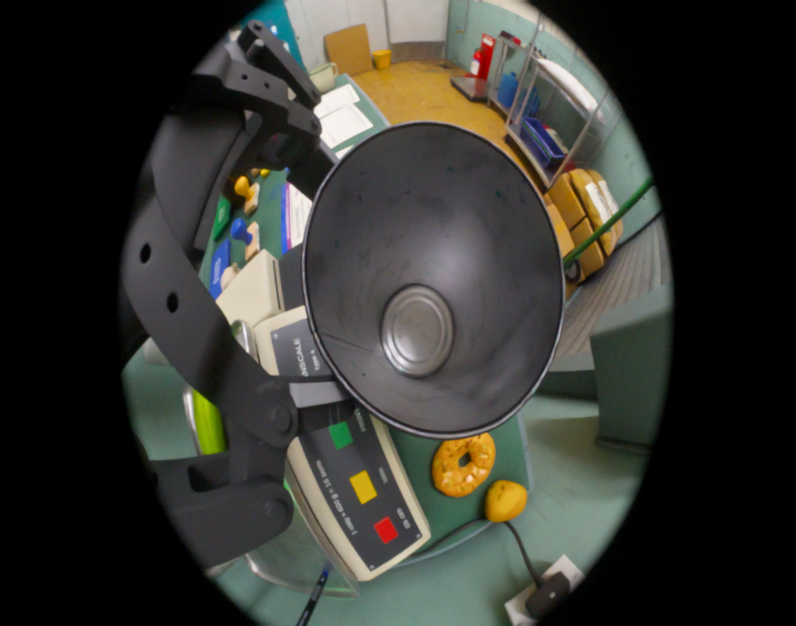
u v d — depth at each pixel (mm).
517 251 86
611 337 128
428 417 62
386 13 823
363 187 85
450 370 180
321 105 361
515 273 92
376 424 200
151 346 75
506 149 1190
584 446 177
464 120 1261
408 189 106
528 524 153
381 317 252
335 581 108
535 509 169
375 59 1411
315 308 58
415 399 92
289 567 109
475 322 165
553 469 210
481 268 136
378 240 134
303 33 727
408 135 71
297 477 148
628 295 259
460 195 103
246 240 260
